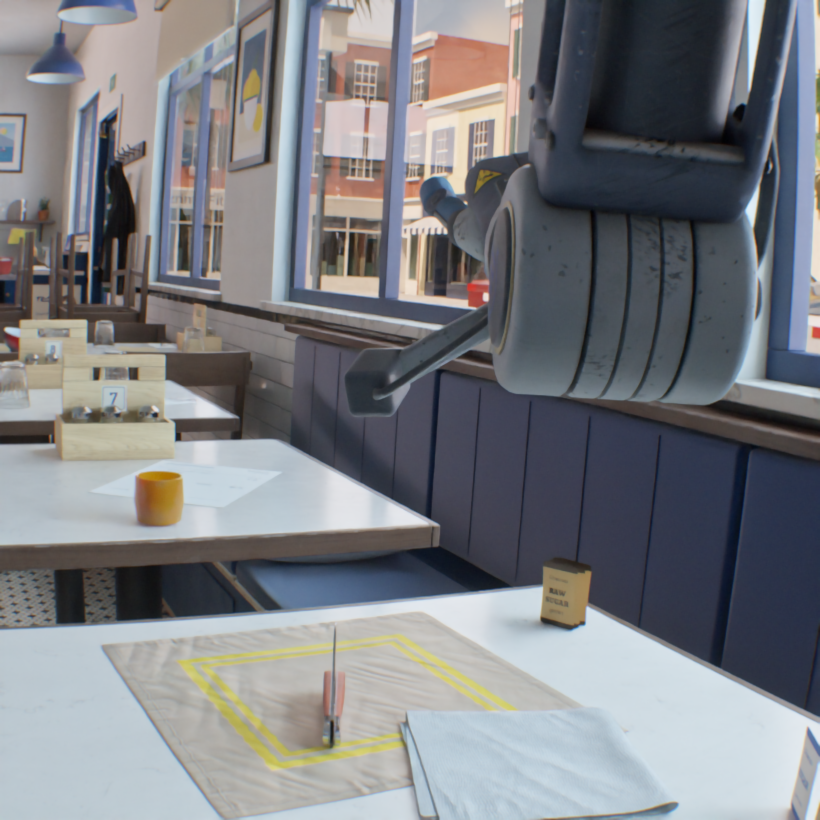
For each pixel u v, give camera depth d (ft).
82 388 5.778
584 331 0.965
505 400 6.835
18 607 10.095
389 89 9.392
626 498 5.663
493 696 2.775
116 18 11.932
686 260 0.954
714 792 2.220
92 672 2.735
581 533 6.046
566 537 6.186
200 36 15.003
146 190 18.758
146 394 5.945
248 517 4.628
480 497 7.126
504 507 6.838
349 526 4.578
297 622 3.297
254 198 12.474
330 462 9.643
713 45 0.854
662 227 0.963
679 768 2.351
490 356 7.391
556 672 2.974
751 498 4.775
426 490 7.867
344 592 6.592
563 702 2.747
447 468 7.562
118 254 19.796
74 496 4.786
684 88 0.871
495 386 6.970
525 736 2.491
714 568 5.000
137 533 4.225
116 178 19.597
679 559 5.246
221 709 2.576
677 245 0.957
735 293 0.956
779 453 4.656
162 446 5.826
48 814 1.939
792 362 5.043
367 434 8.870
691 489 5.173
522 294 0.955
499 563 6.889
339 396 9.446
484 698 2.759
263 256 12.130
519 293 0.959
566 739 2.479
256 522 4.548
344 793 2.181
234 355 10.597
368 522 4.669
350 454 9.208
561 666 3.023
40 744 2.257
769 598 4.642
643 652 3.156
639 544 5.551
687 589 5.181
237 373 10.666
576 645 3.207
